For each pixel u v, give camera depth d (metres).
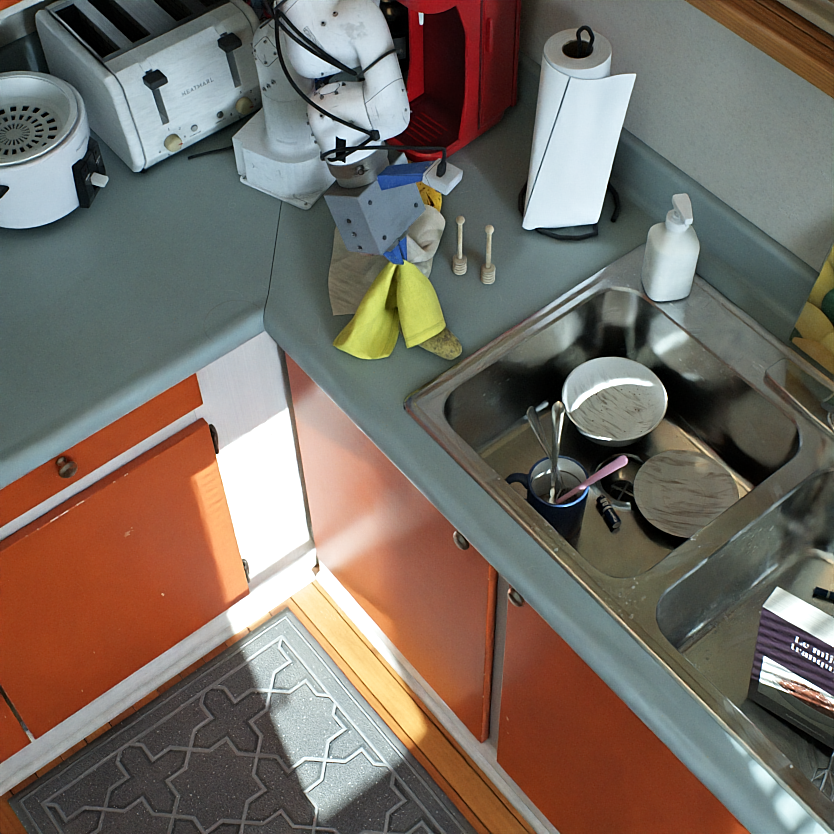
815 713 1.648
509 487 1.731
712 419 1.932
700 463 1.934
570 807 2.098
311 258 1.980
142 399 1.853
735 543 1.695
